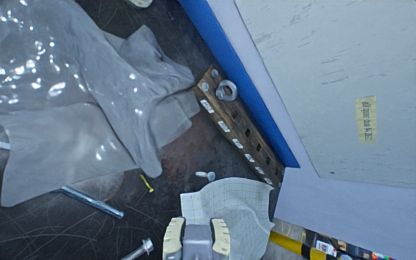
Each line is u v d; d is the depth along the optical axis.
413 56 0.241
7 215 0.187
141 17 0.307
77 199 0.222
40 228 0.204
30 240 0.198
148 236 0.295
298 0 0.251
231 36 0.387
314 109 0.390
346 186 0.649
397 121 0.324
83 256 0.231
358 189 0.628
